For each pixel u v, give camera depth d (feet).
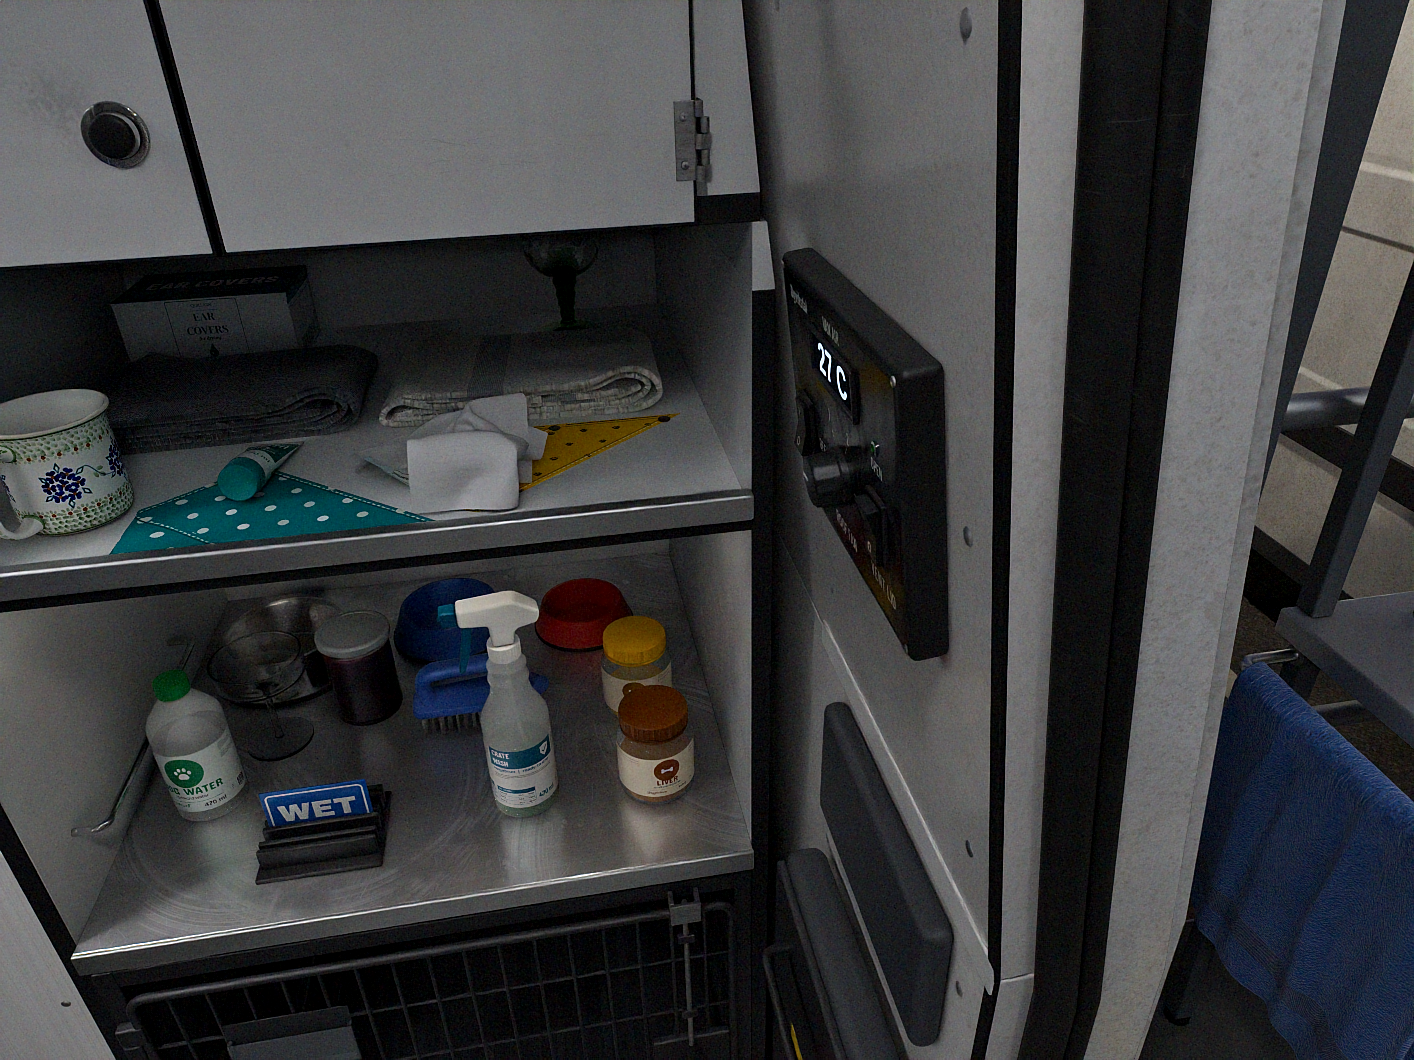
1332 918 3.536
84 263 2.033
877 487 1.632
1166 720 1.504
